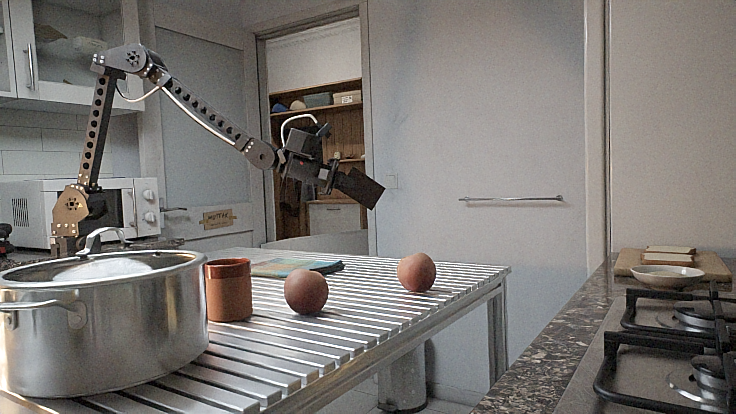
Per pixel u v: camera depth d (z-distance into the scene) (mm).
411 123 2505
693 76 1244
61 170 2213
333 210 4331
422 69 2451
